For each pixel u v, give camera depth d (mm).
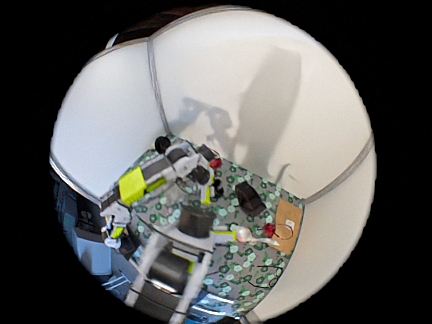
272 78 197
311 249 176
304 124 235
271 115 301
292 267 191
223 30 101
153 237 83
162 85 442
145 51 200
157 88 465
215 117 458
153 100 521
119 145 456
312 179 338
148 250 68
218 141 571
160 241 94
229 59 211
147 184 186
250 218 430
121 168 530
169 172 220
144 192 191
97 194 356
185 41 173
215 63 244
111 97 251
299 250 246
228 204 476
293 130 281
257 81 235
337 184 205
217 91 345
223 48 178
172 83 405
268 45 102
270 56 136
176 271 58
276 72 172
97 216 862
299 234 334
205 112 465
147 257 62
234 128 446
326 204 247
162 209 444
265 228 291
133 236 310
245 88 280
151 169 214
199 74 311
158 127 693
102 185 396
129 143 524
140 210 424
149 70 338
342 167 170
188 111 518
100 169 362
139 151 632
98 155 325
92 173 303
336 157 185
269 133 359
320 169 278
